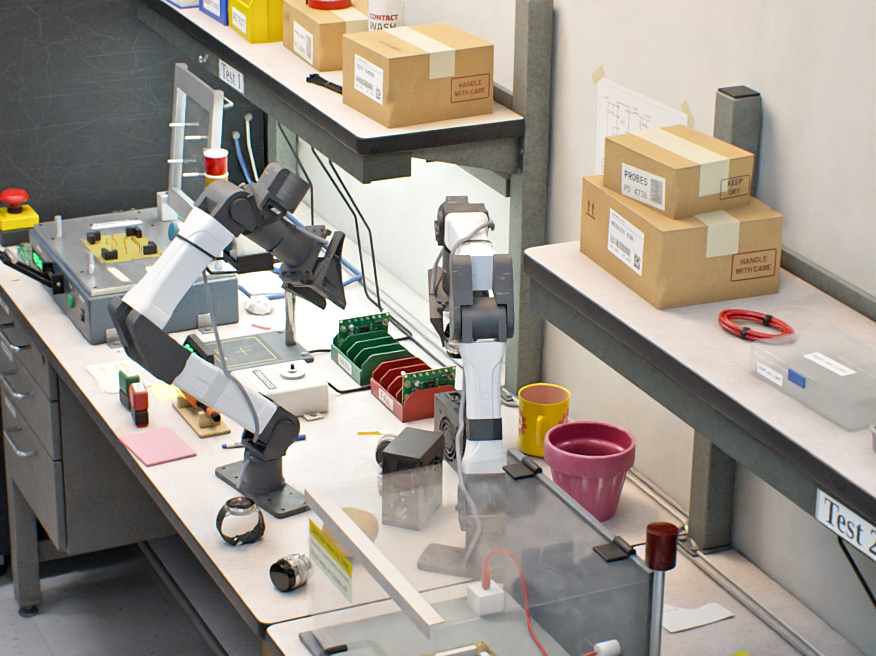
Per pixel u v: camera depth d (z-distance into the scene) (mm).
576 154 3621
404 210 4323
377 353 3911
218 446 3639
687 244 2813
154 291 3223
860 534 2389
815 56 2947
